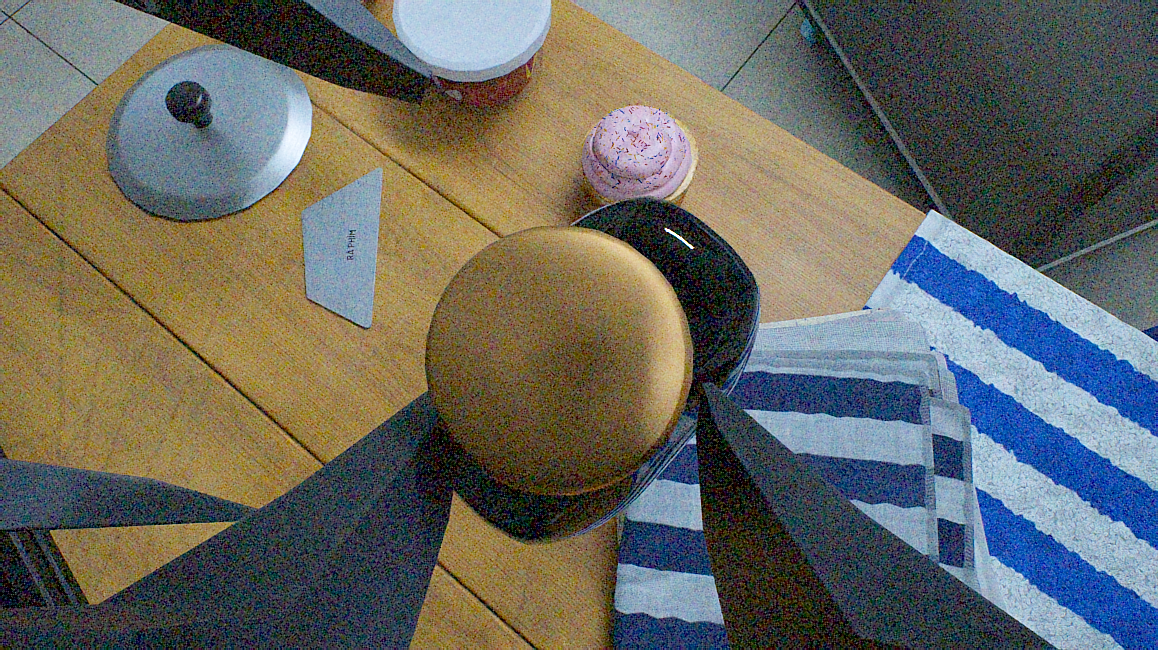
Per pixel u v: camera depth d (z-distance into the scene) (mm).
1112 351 407
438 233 453
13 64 1581
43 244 461
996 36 1008
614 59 489
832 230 443
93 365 434
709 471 114
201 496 117
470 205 458
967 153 1143
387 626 97
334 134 478
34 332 442
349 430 415
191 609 69
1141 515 381
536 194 459
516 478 93
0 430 423
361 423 416
